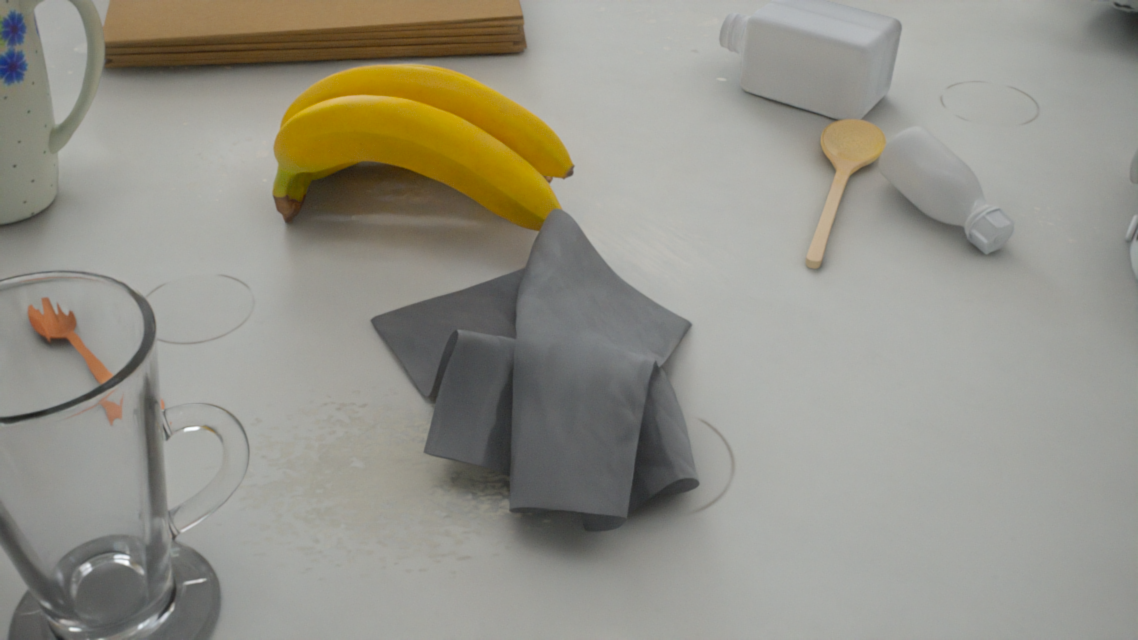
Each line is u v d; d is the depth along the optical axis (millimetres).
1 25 674
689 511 571
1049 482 589
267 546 552
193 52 904
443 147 680
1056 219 766
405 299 695
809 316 687
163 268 715
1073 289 709
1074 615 528
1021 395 637
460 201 774
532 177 694
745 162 815
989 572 545
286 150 702
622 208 770
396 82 712
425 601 529
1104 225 761
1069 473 594
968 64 929
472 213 764
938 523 567
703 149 828
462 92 710
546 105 873
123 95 876
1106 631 521
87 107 729
